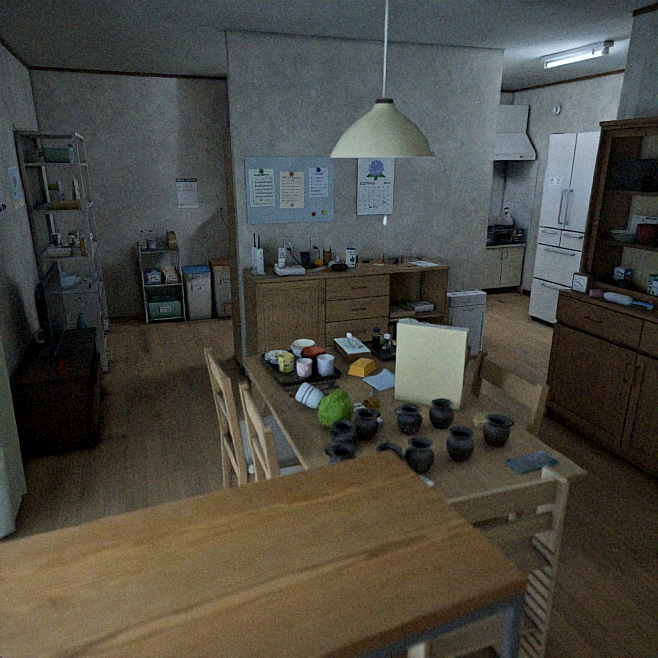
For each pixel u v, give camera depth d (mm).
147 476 3087
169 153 5903
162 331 5708
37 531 2641
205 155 6031
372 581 989
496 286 7168
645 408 3025
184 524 1145
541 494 1569
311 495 1240
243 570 1016
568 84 6219
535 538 1700
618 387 3180
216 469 3152
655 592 2270
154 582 990
